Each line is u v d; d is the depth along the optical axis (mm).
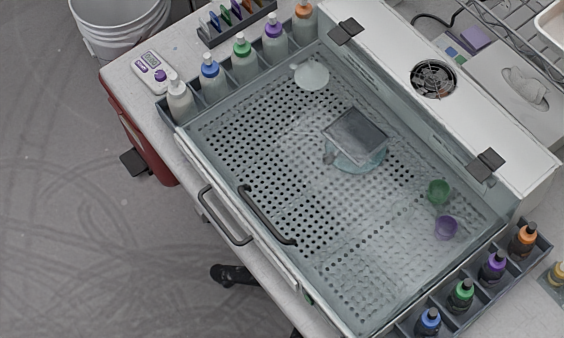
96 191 2196
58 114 2356
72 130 2321
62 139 2301
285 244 1110
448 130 1175
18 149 2279
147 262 2065
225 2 1529
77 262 2061
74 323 1953
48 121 2340
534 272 1188
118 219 2143
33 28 2567
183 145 1276
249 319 1970
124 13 2468
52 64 2474
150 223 2136
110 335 1936
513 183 1119
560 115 1295
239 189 1156
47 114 2356
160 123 1361
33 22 2583
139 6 2459
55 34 2550
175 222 2139
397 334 1121
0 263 2052
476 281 1172
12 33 2555
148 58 1423
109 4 2401
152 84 1389
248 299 2004
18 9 2620
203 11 1516
